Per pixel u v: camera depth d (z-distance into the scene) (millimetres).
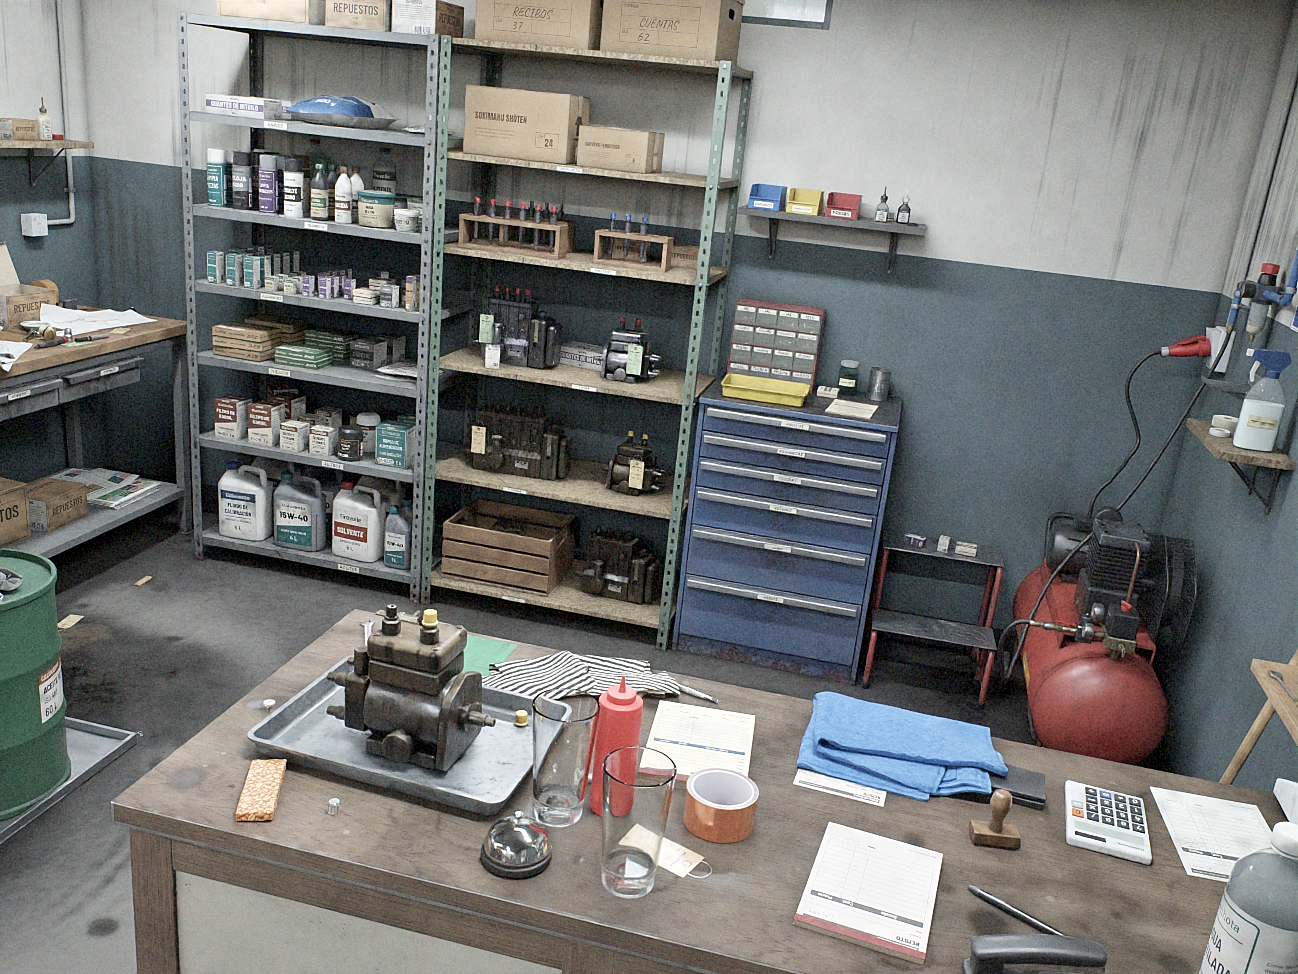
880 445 3657
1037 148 3704
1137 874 1434
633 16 3518
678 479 3836
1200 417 3689
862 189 3870
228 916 1408
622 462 4028
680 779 1517
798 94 3831
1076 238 3754
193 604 4023
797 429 3707
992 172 3757
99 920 2492
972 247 3839
